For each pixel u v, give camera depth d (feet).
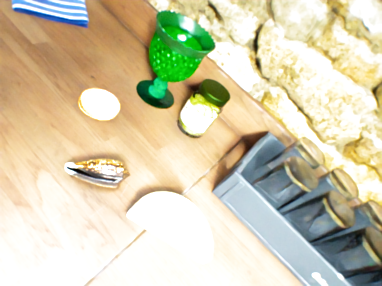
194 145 1.673
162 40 1.359
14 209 0.983
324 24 1.524
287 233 1.294
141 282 1.036
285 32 1.602
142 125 1.567
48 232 0.990
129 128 1.505
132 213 1.133
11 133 1.158
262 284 1.285
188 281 1.126
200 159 1.621
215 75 1.862
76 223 1.058
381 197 1.647
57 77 1.486
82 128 1.354
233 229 1.411
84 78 1.582
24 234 0.949
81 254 0.998
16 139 1.152
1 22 1.545
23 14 1.681
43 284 0.885
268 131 1.802
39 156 1.155
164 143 1.561
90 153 1.286
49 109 1.330
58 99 1.395
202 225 1.227
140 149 1.448
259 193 1.311
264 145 1.787
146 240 1.151
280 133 1.752
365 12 1.304
